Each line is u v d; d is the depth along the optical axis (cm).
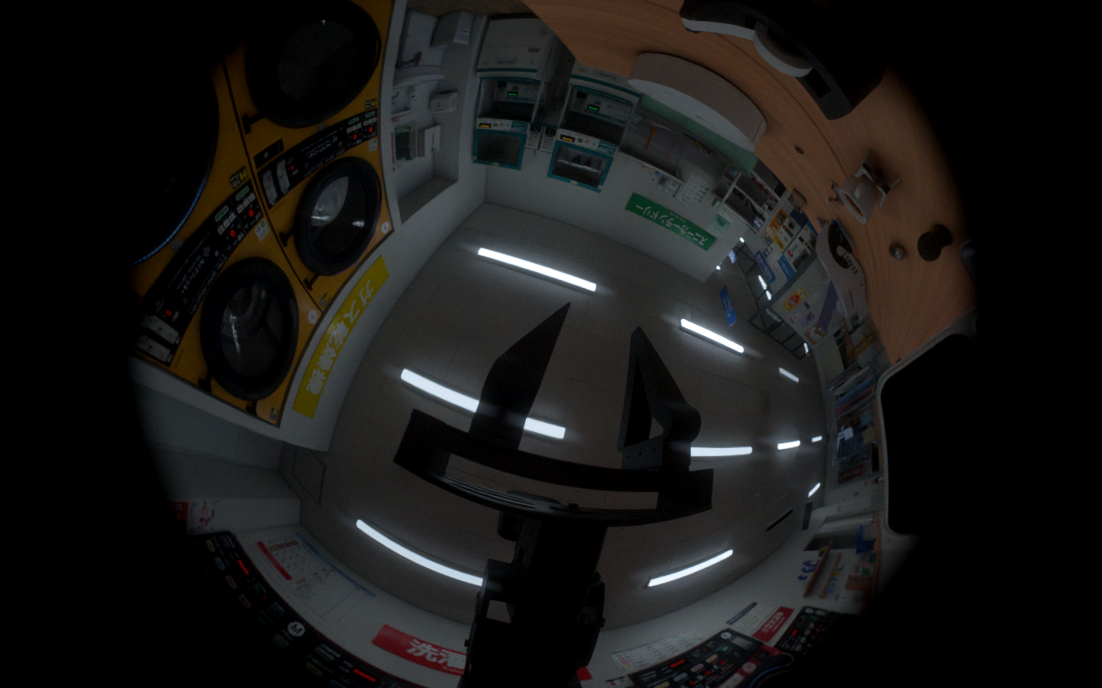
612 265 259.6
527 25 48.7
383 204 110.1
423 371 148.7
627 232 273.7
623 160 198.3
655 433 160.0
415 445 6.3
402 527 78.2
